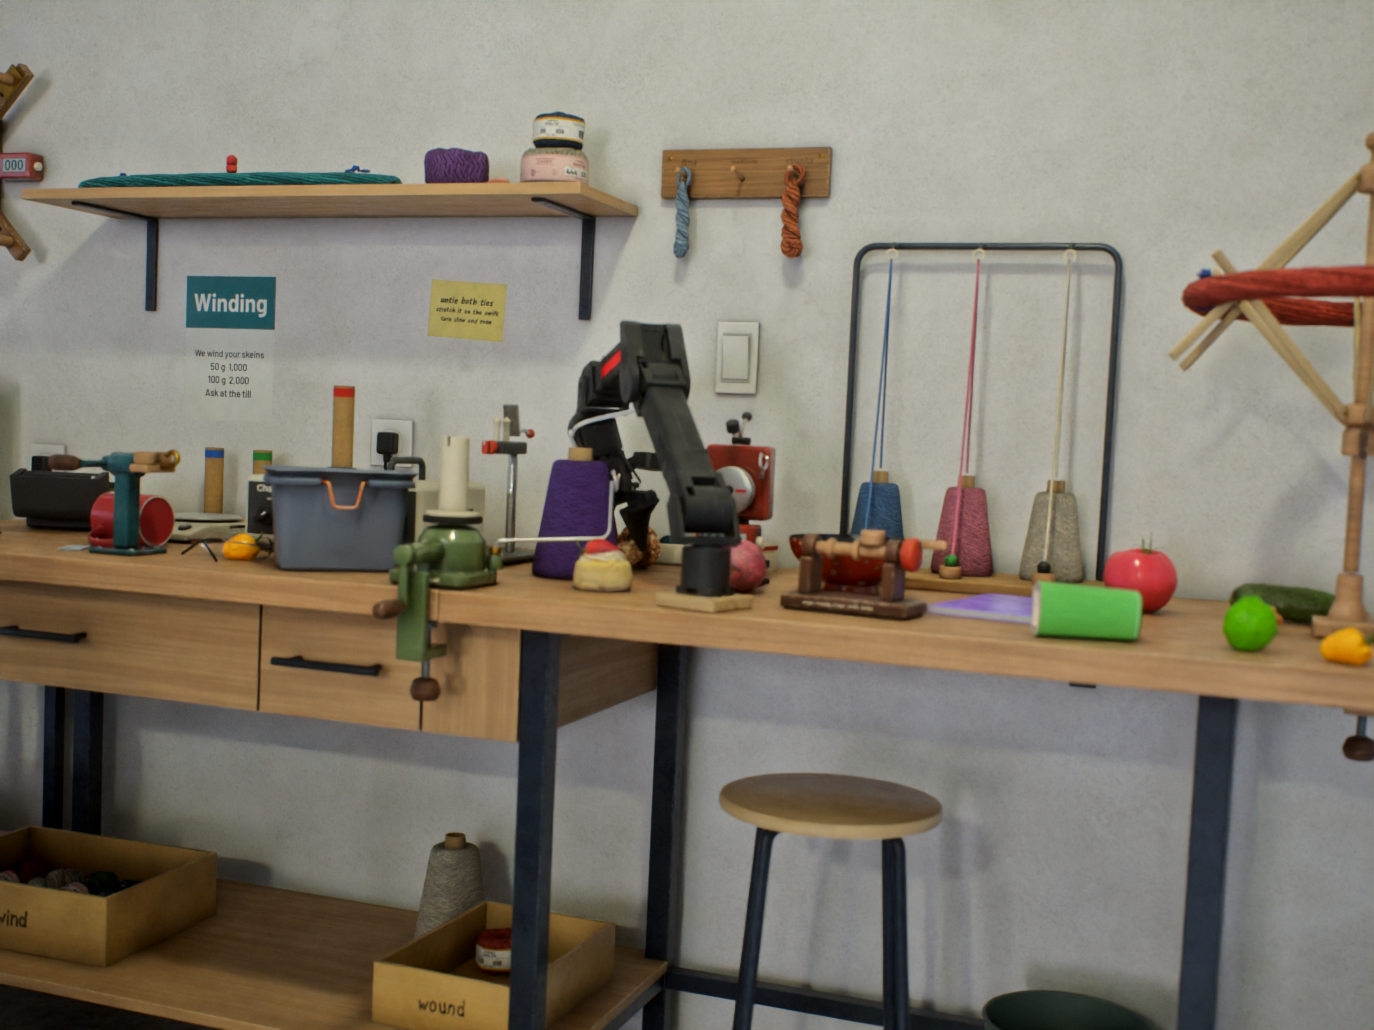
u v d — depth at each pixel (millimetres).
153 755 3048
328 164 2853
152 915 2568
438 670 2129
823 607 1944
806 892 2601
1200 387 2351
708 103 2598
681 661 2581
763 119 2566
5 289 3122
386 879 2879
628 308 2663
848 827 1945
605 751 2716
